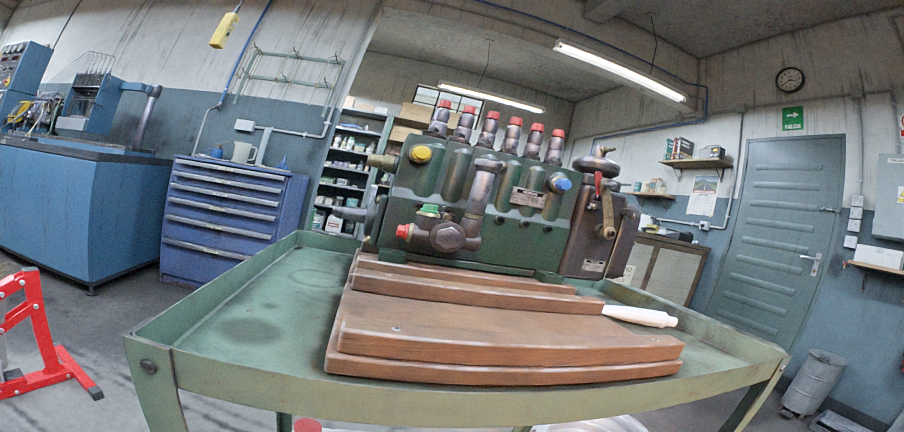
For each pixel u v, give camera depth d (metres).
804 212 1.523
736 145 2.167
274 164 2.031
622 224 0.489
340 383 0.142
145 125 1.559
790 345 1.362
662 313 0.417
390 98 4.516
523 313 0.354
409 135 0.421
